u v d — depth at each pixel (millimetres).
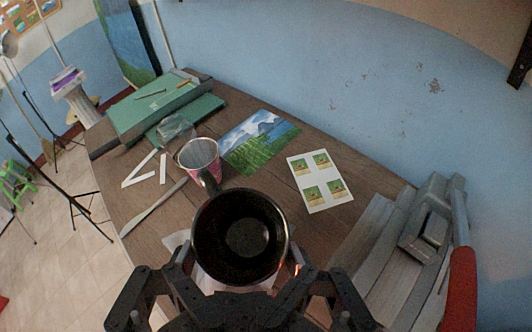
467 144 266
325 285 125
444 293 224
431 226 243
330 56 381
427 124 313
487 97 197
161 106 629
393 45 276
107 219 1282
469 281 97
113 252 1126
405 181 419
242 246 244
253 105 629
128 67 1573
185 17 627
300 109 550
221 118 603
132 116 618
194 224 160
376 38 290
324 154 486
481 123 226
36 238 1167
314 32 368
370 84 357
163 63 1063
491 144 225
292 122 565
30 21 916
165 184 472
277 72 518
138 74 1422
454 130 275
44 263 1032
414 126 337
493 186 250
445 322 84
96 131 651
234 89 698
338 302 106
